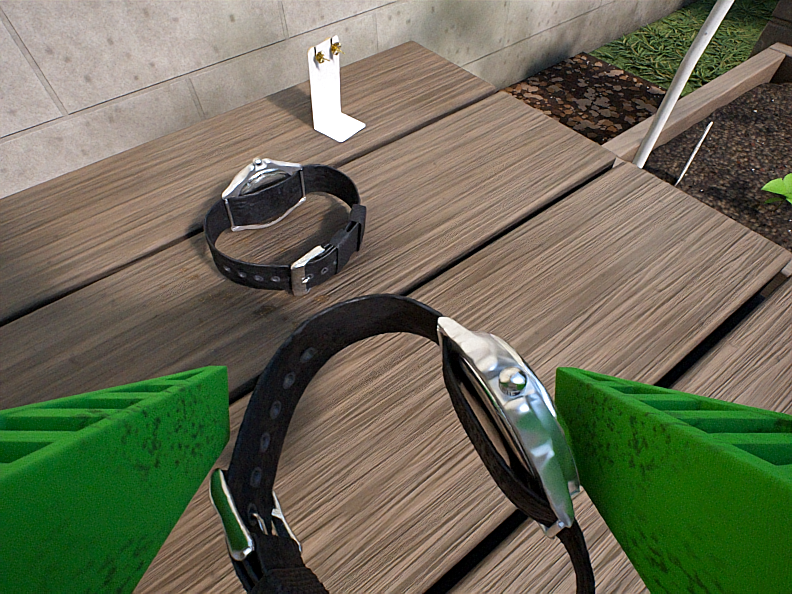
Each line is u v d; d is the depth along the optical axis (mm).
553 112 1281
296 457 180
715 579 53
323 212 265
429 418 188
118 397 76
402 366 203
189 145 309
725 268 229
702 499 55
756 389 190
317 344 116
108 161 302
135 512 66
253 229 258
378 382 199
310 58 274
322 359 121
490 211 260
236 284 235
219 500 90
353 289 230
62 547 51
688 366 231
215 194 278
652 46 1505
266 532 97
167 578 157
